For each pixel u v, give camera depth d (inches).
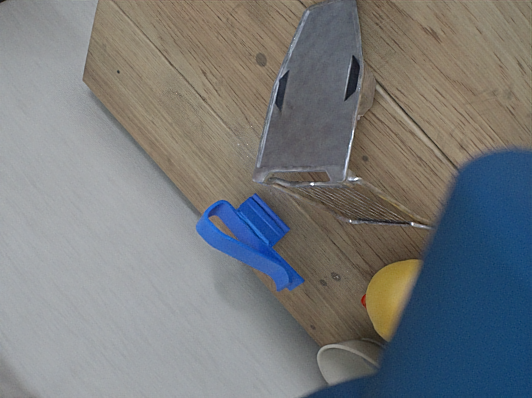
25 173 20.14
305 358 22.01
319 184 11.56
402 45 11.31
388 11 11.05
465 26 10.03
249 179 18.18
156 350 19.27
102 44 19.65
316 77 11.54
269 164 11.96
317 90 11.41
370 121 13.15
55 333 17.91
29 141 20.85
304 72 11.88
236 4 13.94
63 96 22.59
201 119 18.06
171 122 19.50
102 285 19.49
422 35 10.84
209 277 21.71
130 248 20.70
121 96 20.92
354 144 13.96
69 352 17.83
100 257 19.96
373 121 13.09
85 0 25.85
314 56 11.76
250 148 17.13
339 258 17.27
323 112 11.09
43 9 24.34
